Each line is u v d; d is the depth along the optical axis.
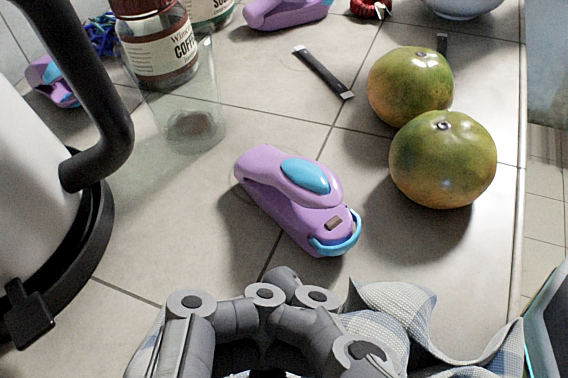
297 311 0.141
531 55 1.415
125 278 0.291
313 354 0.130
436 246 0.290
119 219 0.327
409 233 0.299
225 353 0.144
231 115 0.400
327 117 0.387
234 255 0.298
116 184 0.352
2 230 0.231
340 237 0.269
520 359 0.233
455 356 0.240
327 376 0.118
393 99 0.332
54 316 0.274
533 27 1.338
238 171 0.316
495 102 0.386
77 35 0.206
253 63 0.456
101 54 0.483
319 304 0.148
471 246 0.288
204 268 0.292
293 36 0.488
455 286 0.269
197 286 0.283
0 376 0.247
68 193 0.281
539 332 0.847
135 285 0.287
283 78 0.433
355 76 0.426
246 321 0.136
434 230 0.299
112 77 0.463
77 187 0.279
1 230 0.230
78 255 0.278
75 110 0.428
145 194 0.342
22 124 0.245
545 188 1.407
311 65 0.439
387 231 0.302
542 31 1.335
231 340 0.140
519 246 0.284
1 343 0.259
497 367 0.229
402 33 0.477
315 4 0.490
